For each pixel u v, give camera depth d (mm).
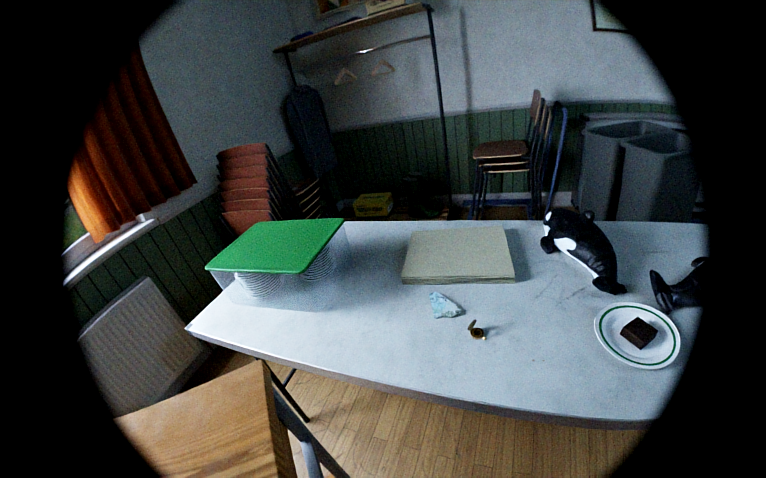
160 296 1442
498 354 637
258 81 2126
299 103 2375
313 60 2531
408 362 669
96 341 1114
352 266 1055
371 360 694
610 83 1858
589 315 664
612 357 558
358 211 2787
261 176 1528
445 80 2276
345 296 918
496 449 1057
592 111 2010
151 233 1465
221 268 873
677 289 596
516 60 2016
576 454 957
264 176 1522
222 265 894
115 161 1211
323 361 719
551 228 919
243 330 874
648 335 540
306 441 554
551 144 2261
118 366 1208
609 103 1932
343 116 2759
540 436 1055
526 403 529
